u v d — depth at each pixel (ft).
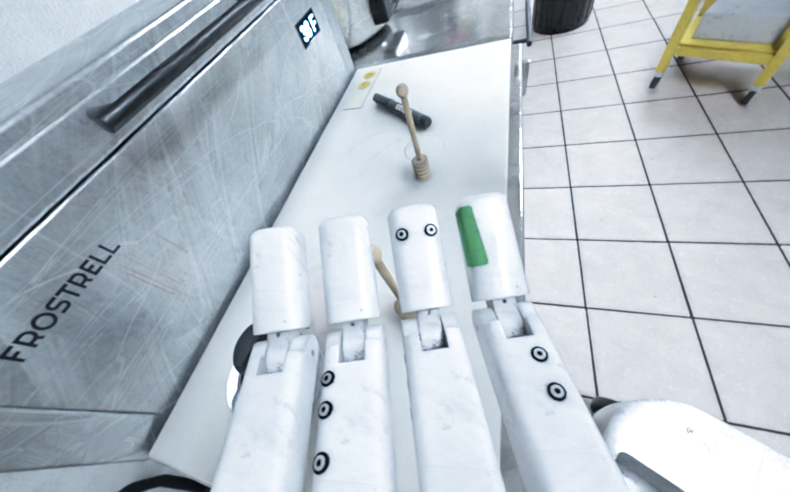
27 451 0.607
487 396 0.659
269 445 0.179
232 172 1.044
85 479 1.367
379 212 1.081
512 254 0.231
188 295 0.914
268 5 1.155
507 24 1.630
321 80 1.531
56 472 1.273
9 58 1.099
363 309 0.229
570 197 4.240
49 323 0.629
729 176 3.759
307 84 1.422
